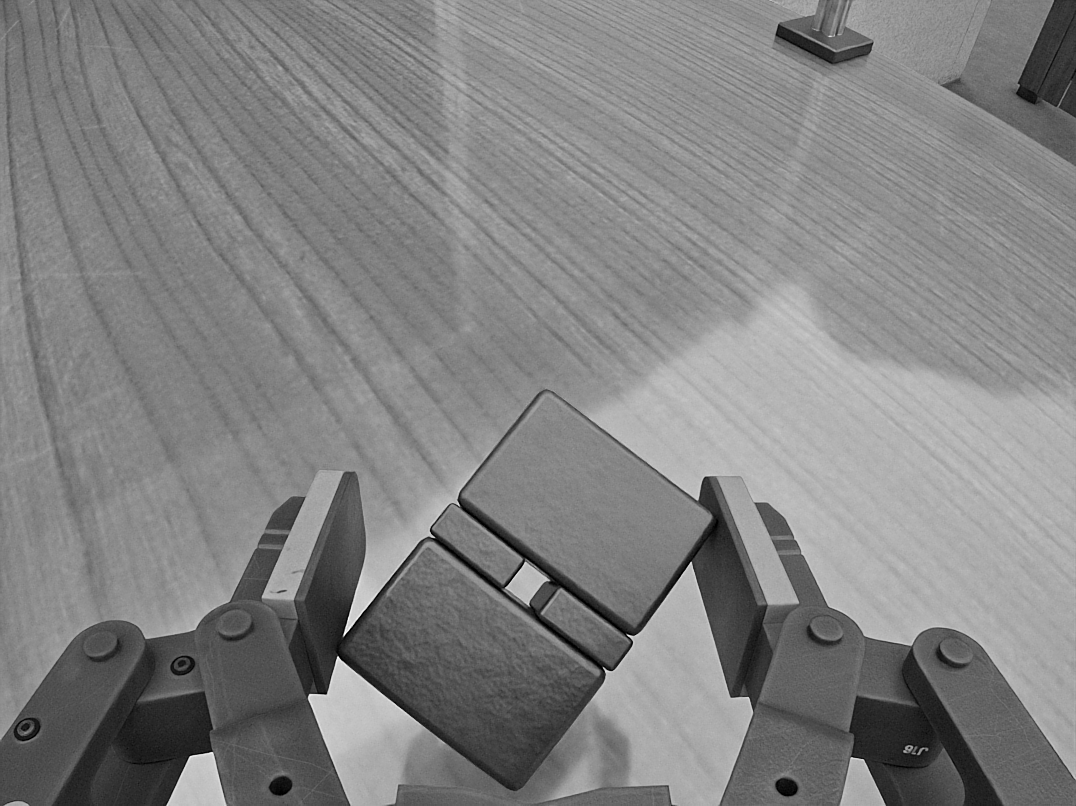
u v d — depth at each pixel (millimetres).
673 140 400
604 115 416
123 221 338
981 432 266
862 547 232
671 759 186
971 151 422
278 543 113
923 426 268
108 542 222
